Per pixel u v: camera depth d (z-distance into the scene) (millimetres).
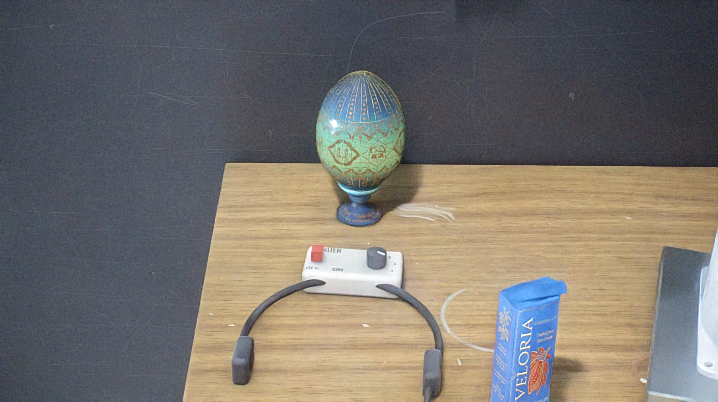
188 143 1025
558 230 937
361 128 872
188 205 1059
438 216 952
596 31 976
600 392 764
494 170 1020
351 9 962
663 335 793
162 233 1075
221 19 964
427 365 751
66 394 1176
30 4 954
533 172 1019
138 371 1162
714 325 773
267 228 930
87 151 1028
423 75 995
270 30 970
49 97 999
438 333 792
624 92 1007
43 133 1017
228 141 1025
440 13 965
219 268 880
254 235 921
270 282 865
